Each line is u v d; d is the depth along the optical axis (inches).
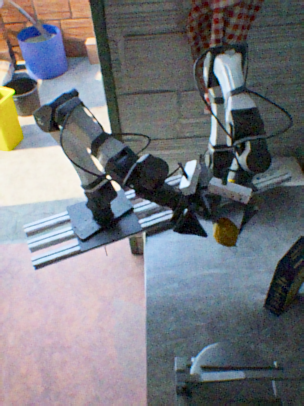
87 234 45.46
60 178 104.71
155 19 48.66
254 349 36.85
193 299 40.84
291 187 50.99
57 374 69.24
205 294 41.15
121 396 66.01
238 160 35.19
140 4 47.26
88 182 41.72
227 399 32.50
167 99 57.17
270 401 32.24
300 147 64.75
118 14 48.13
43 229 48.18
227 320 39.01
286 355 36.27
